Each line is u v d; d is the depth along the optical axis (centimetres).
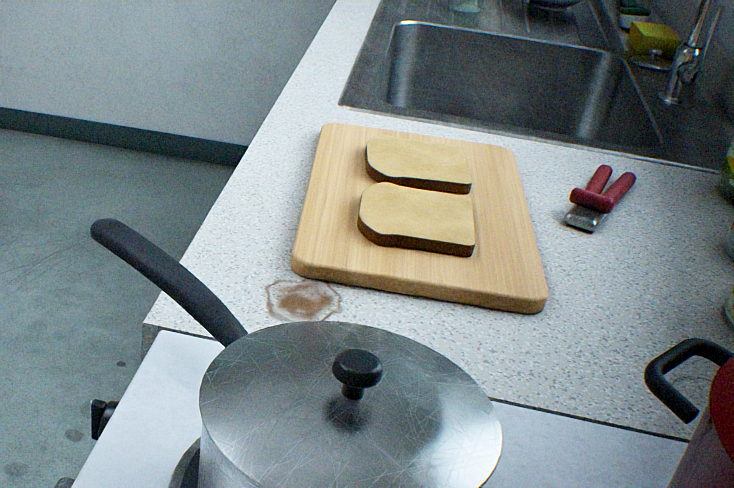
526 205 86.5
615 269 79.7
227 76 295.3
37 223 271.8
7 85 323.2
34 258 254.4
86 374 210.6
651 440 59.5
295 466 43.9
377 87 122.4
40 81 318.1
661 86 125.6
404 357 51.5
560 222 87.2
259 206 87.1
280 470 43.8
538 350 68.5
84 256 256.3
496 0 165.8
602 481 56.0
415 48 148.9
